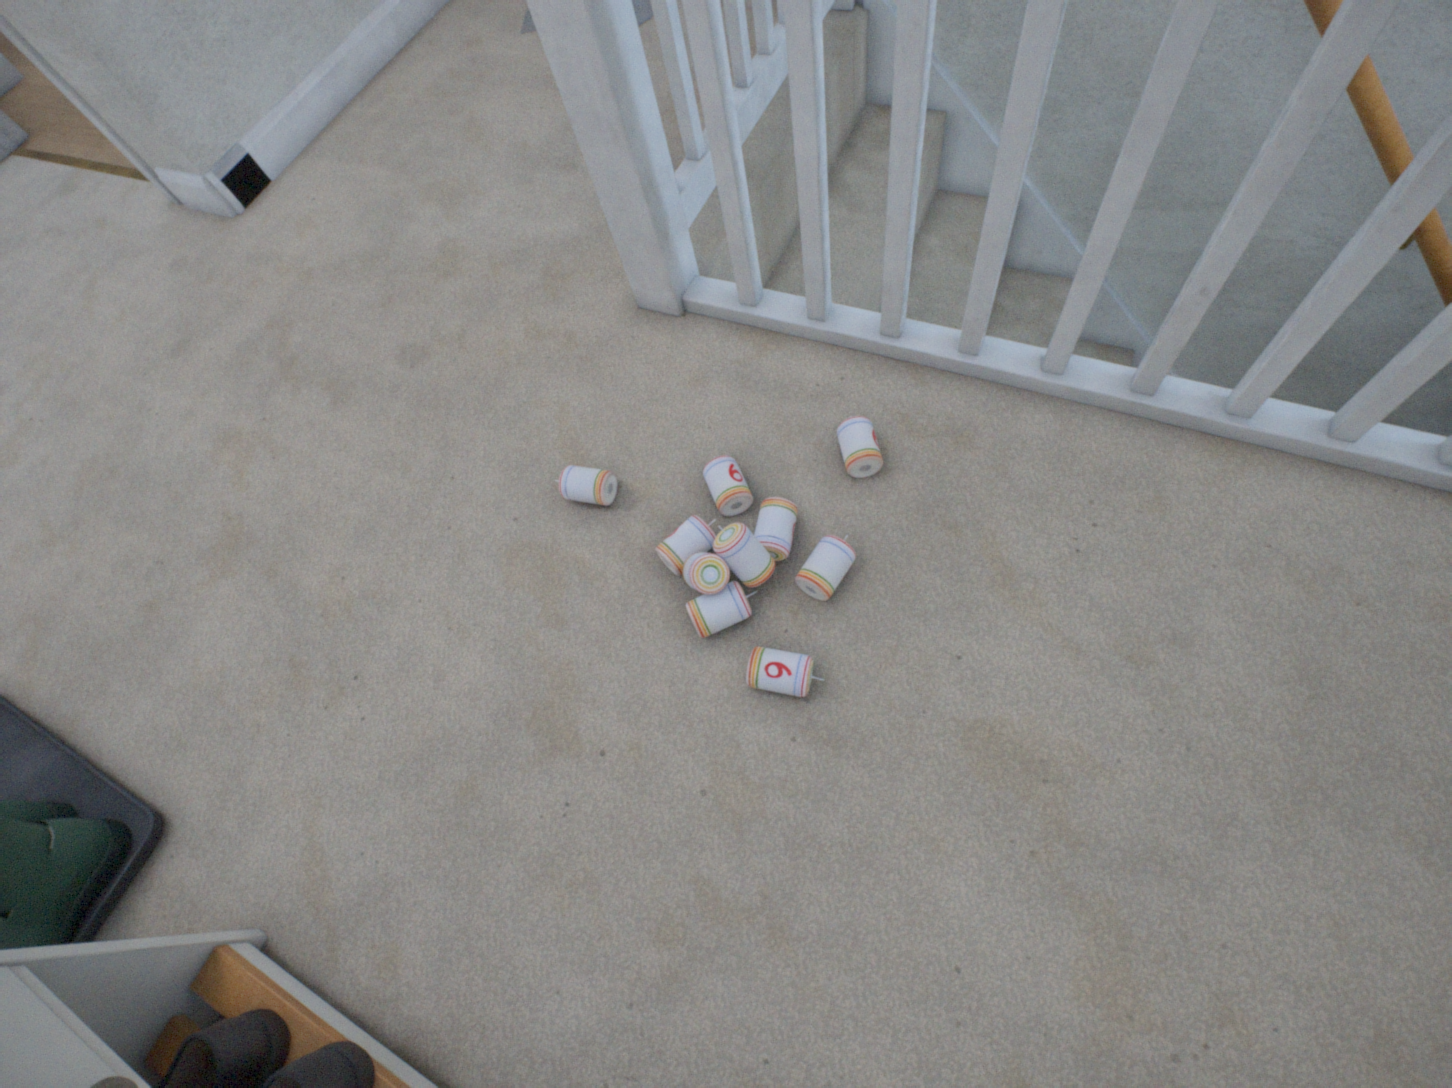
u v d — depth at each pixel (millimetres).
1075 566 877
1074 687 814
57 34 1263
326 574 1080
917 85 705
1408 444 837
